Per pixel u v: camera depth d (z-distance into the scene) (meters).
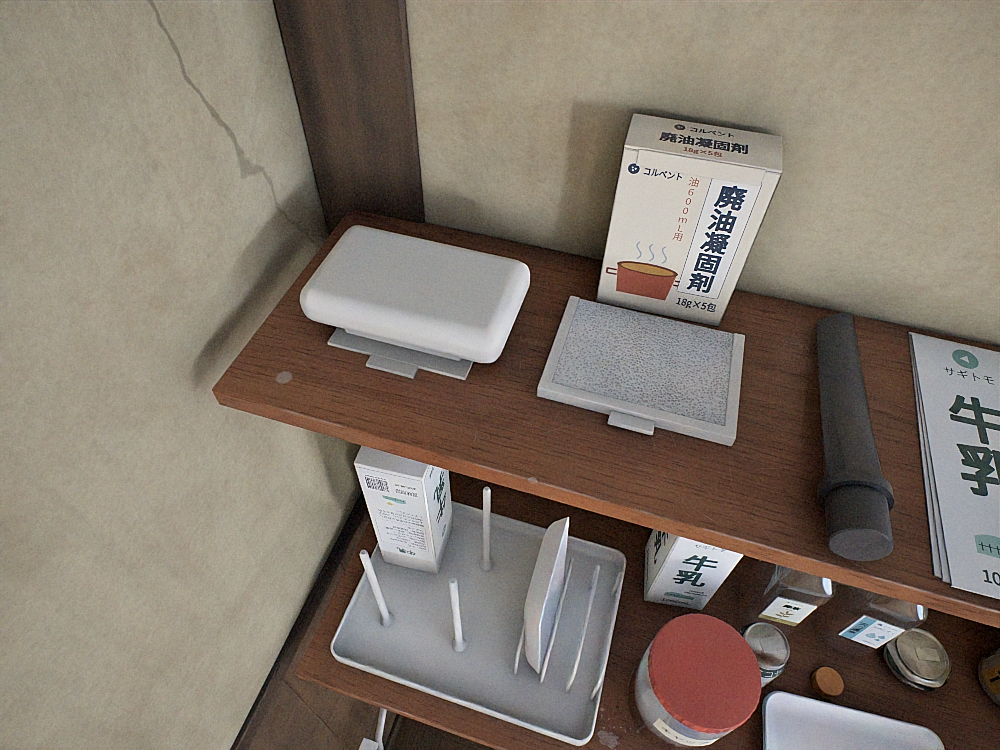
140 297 0.415
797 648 0.779
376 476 0.650
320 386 0.462
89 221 0.364
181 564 0.531
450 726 0.717
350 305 0.457
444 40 0.455
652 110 0.447
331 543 0.847
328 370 0.472
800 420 0.452
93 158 0.356
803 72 0.401
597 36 0.422
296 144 0.543
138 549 0.474
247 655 0.690
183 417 0.487
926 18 0.361
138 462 0.451
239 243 0.501
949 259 0.463
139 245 0.403
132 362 0.422
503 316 0.454
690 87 0.428
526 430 0.442
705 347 0.483
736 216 0.431
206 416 0.515
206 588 0.578
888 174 0.431
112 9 0.345
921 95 0.390
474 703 0.712
